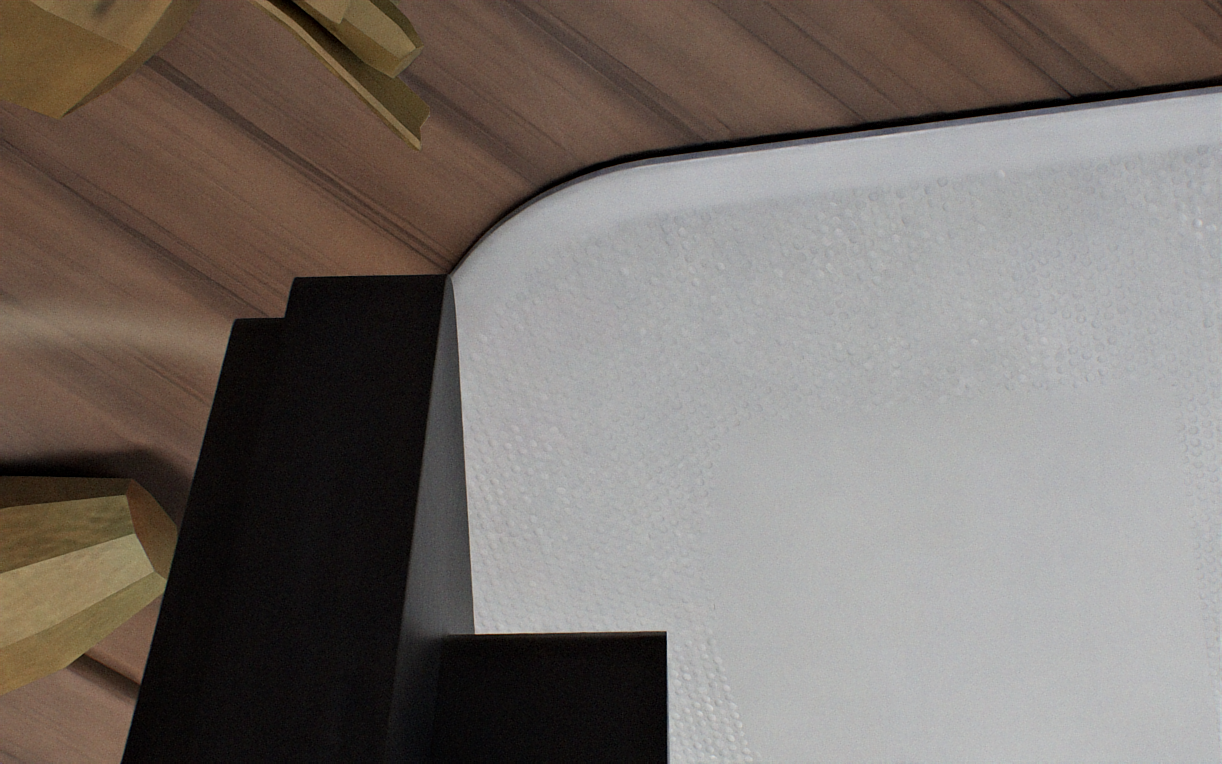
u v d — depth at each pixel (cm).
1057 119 21.9
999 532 25.0
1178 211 22.4
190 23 22.0
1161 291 23.0
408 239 23.4
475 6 21.7
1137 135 21.9
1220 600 25.5
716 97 22.2
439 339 9.6
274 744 7.7
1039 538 25.1
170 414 25.0
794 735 27.2
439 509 9.5
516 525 25.4
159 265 23.8
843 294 23.2
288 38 22.1
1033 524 24.9
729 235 22.8
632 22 21.7
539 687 9.3
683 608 26.0
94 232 23.6
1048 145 22.0
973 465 24.5
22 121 22.8
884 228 22.7
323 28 19.7
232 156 22.9
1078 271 22.9
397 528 8.6
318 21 19.5
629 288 23.3
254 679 7.9
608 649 9.5
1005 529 25.0
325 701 7.8
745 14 21.6
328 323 9.7
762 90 22.1
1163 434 24.1
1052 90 21.9
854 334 23.5
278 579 8.4
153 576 24.7
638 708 9.2
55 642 24.9
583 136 22.6
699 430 24.4
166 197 23.3
